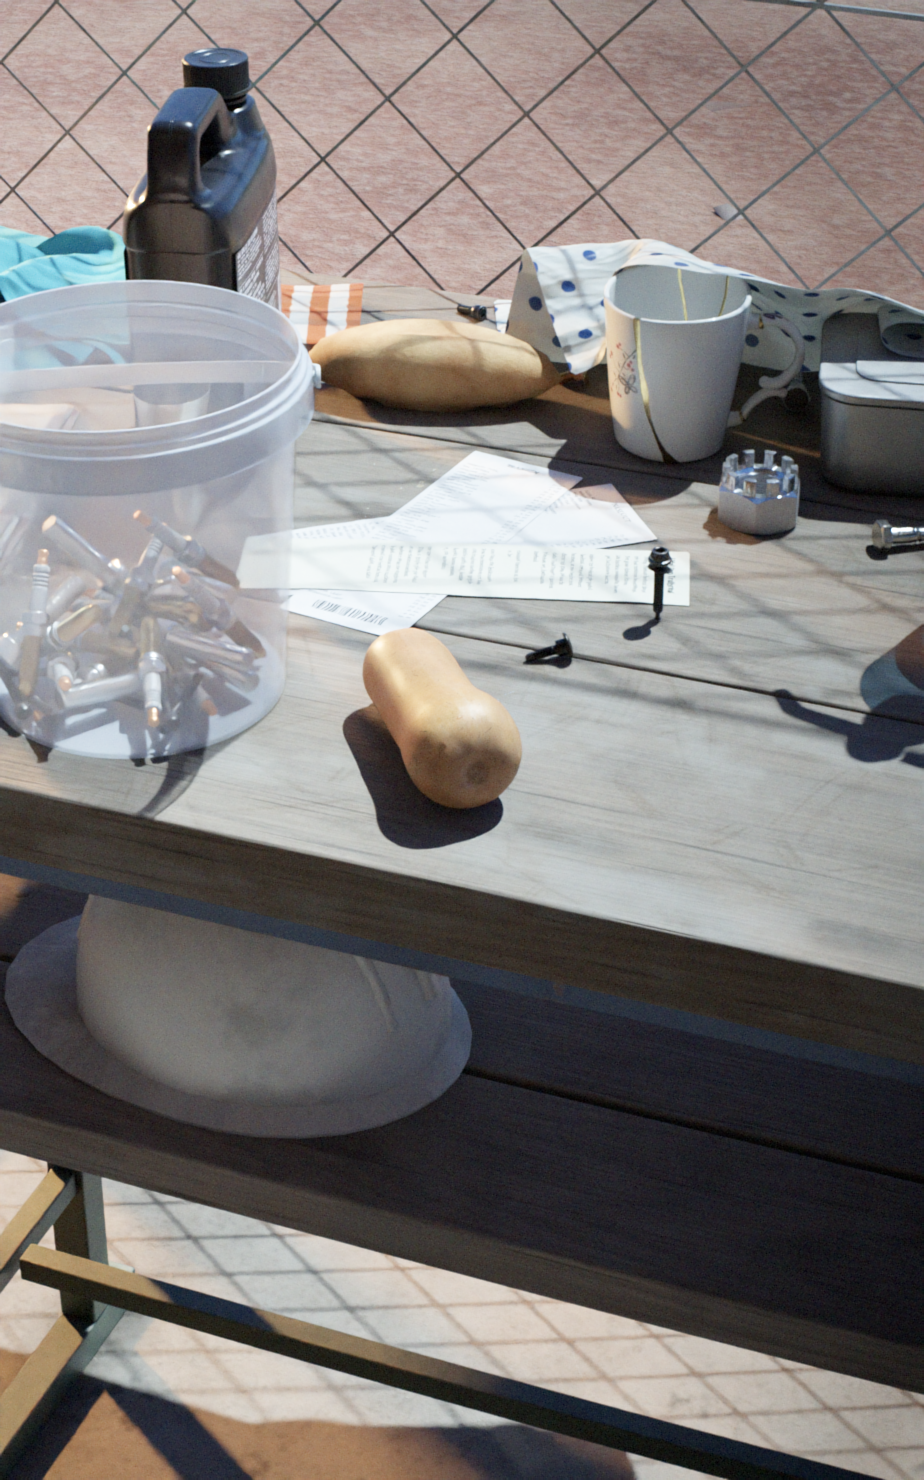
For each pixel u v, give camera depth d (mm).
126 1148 1676
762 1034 1328
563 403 1753
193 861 1397
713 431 1661
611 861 1330
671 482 1652
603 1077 1683
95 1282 1956
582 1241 1563
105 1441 2071
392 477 1684
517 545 1596
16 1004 1789
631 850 1336
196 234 1579
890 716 1418
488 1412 1837
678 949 1281
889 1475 1959
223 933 1641
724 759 1395
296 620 1548
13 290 1903
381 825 1372
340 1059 1648
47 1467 2054
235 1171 1643
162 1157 1665
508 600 1548
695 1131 1632
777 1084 1661
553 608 1536
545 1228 1575
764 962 1261
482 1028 1734
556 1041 1716
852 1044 1261
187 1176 1663
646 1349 2096
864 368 1608
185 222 1577
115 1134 1681
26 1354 2157
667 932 1280
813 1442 1995
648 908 1295
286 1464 2034
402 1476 2013
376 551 1602
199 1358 2136
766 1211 1568
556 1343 2111
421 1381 1851
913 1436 1988
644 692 1455
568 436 1713
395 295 1917
